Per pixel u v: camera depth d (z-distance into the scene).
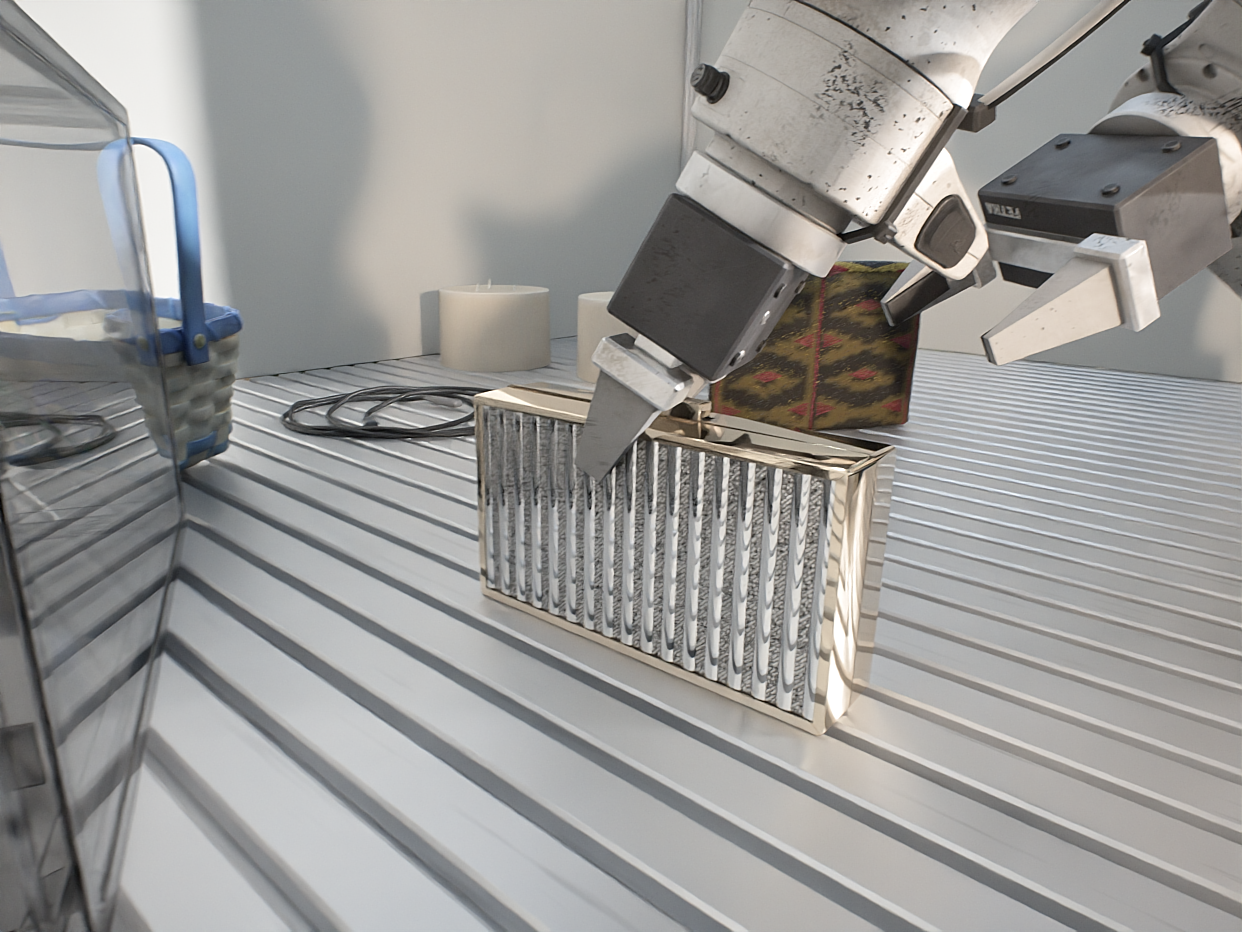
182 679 0.332
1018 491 0.593
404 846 0.261
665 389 0.295
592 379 0.976
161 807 0.260
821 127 0.265
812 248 0.294
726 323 0.293
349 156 1.012
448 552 0.465
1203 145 0.309
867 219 0.286
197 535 0.484
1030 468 0.651
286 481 0.587
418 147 1.084
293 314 0.997
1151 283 0.303
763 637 0.308
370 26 0.999
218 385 0.598
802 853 0.245
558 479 0.362
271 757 0.285
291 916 0.234
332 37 0.966
